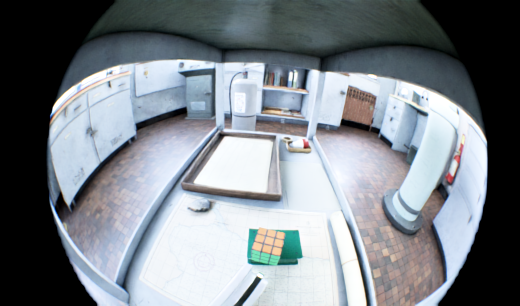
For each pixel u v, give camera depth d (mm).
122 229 518
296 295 250
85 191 557
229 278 277
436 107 401
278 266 317
